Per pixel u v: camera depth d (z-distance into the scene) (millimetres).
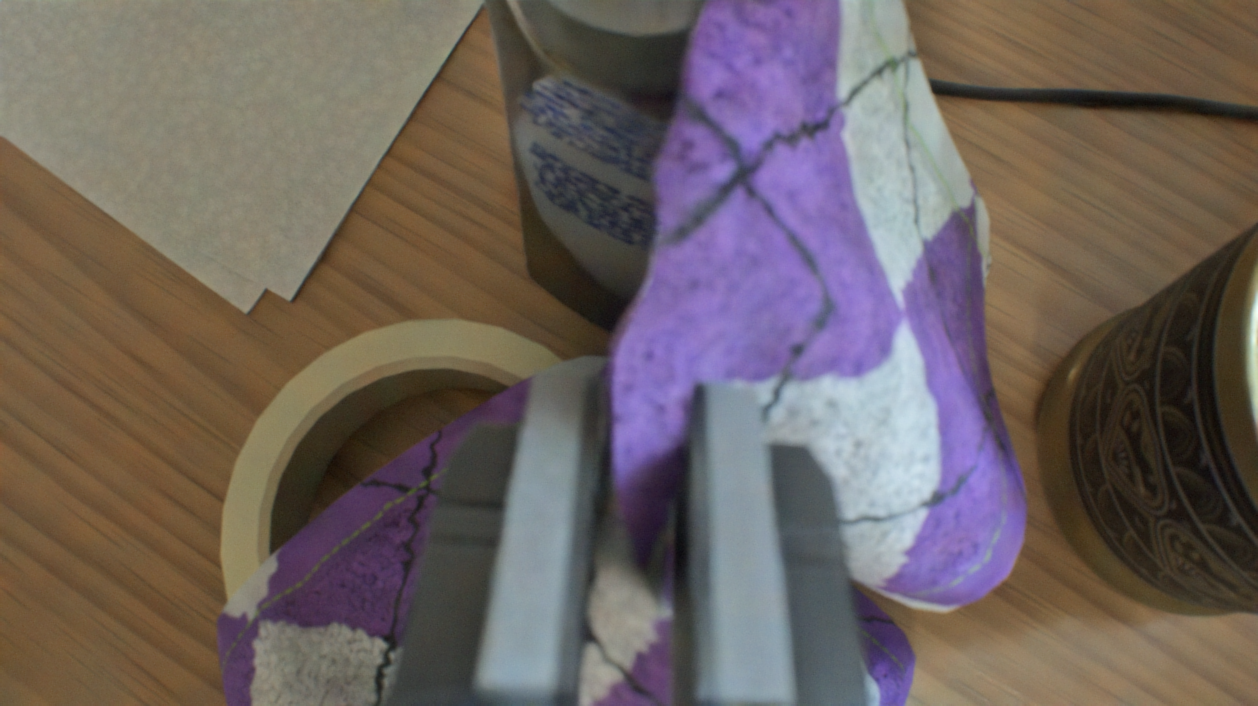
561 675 66
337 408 231
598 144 164
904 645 228
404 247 262
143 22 280
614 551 98
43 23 282
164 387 257
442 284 259
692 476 82
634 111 149
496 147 267
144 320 261
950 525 143
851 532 138
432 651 72
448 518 82
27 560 248
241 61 275
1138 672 228
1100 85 263
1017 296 251
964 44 268
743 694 66
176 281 263
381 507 217
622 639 112
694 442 86
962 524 145
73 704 239
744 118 94
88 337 261
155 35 279
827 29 112
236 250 262
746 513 79
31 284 265
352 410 239
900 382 119
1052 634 231
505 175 265
